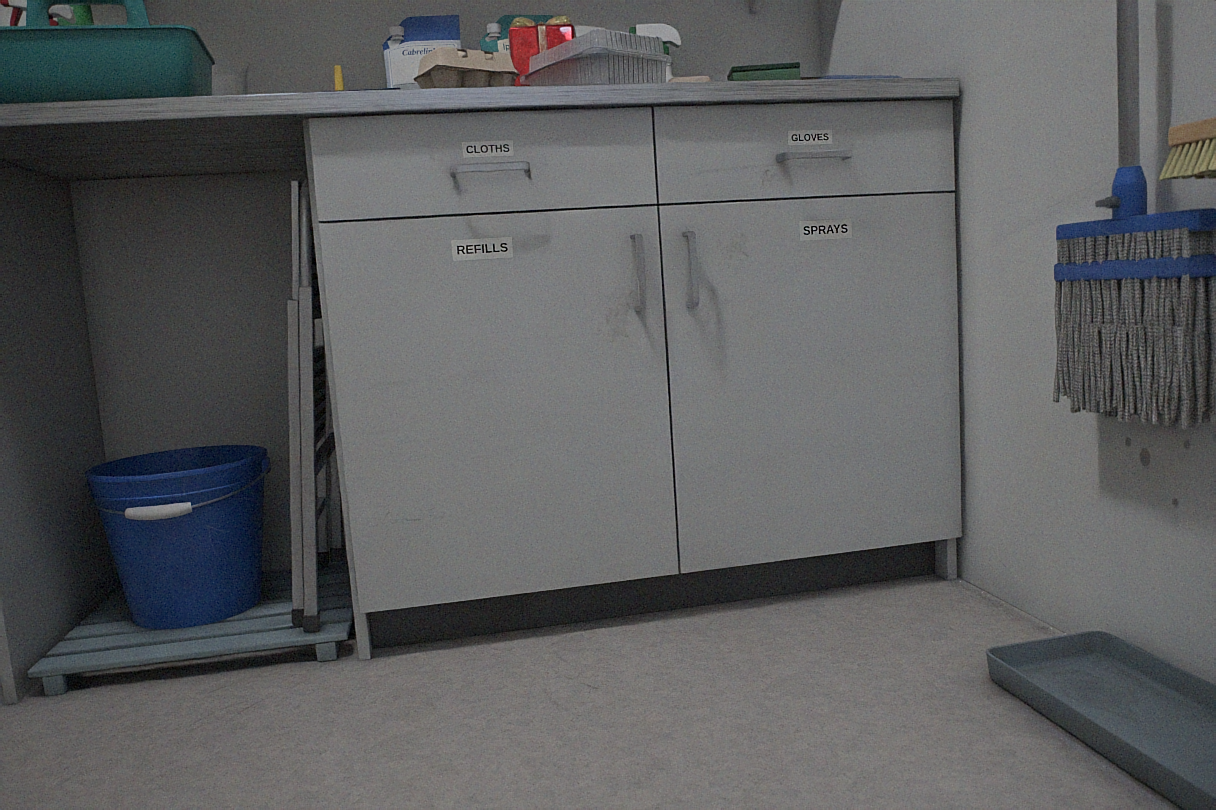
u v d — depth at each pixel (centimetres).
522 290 139.2
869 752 105.0
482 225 136.9
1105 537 124.7
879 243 149.5
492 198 136.8
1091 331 112.7
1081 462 128.3
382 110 130.5
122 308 176.3
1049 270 131.4
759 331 147.2
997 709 112.9
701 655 136.1
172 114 125.1
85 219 173.3
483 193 136.4
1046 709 108.9
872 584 161.9
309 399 140.0
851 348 150.6
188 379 180.2
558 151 137.9
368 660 142.4
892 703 116.6
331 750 113.9
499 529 142.6
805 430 150.6
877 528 155.2
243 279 180.1
